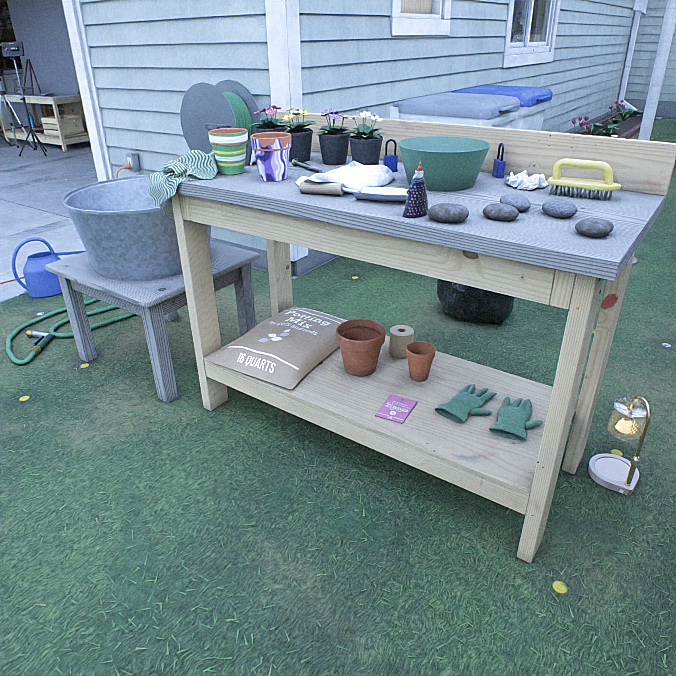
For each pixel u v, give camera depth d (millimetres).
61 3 6258
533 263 1038
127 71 3165
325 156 1667
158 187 1558
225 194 1444
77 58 3321
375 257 1289
